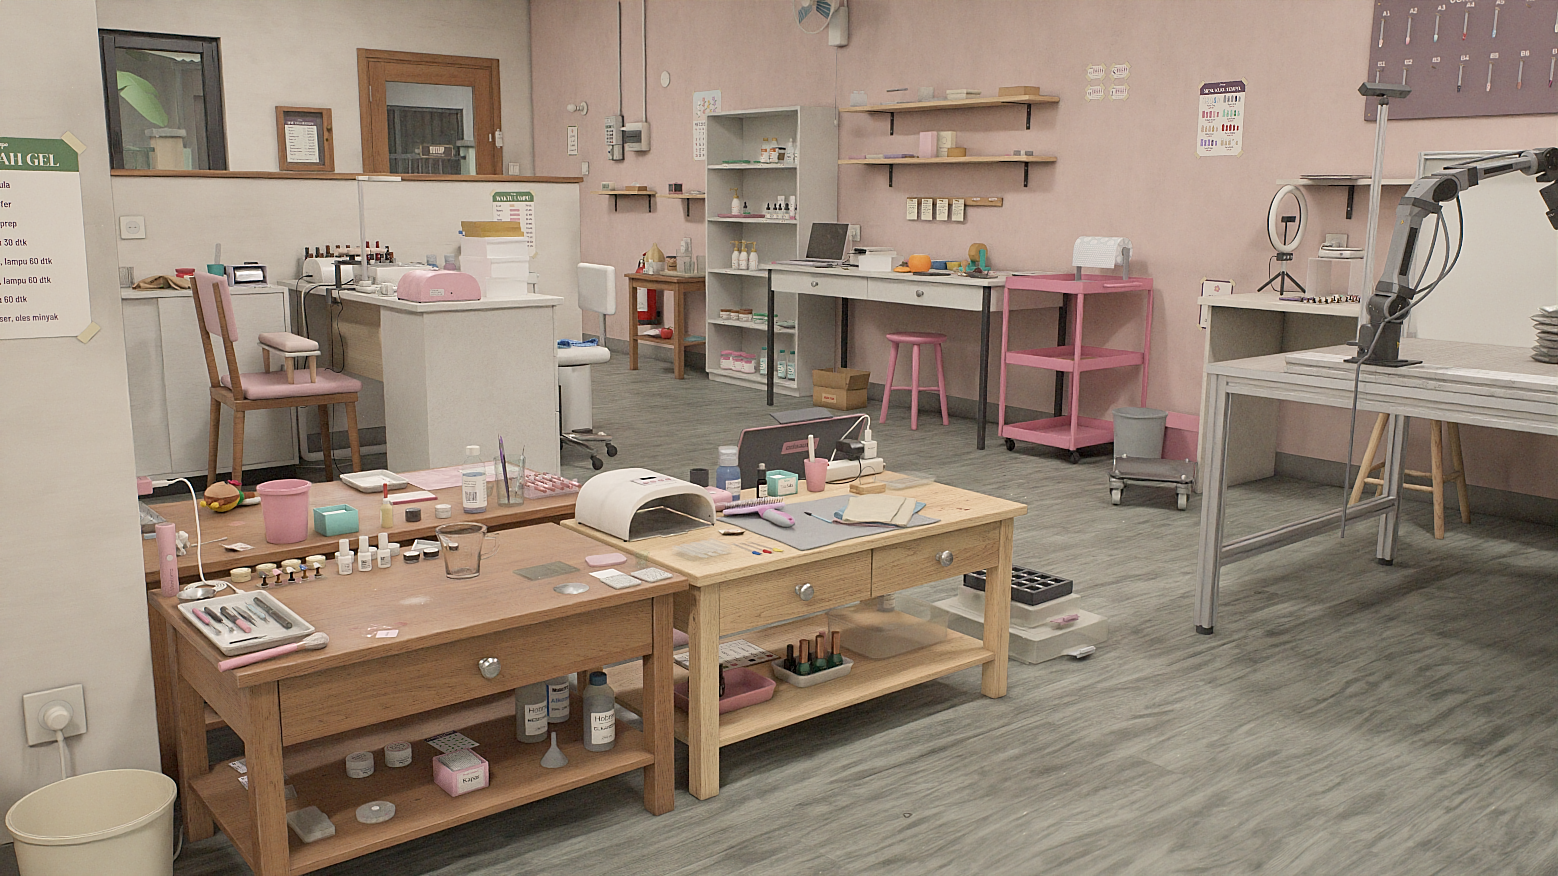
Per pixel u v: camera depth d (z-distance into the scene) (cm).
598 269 534.6
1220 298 479.0
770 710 258.2
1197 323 555.5
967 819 236.9
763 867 219.4
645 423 642.1
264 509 249.4
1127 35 566.8
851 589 260.1
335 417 557.7
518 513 277.4
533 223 602.7
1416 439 487.7
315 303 544.9
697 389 755.3
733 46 783.8
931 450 580.2
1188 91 546.5
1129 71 568.0
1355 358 301.3
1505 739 274.2
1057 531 441.6
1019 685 302.1
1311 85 504.3
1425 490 439.2
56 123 194.1
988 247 642.9
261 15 852.2
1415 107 473.2
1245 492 502.6
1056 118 601.7
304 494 251.0
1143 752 266.2
